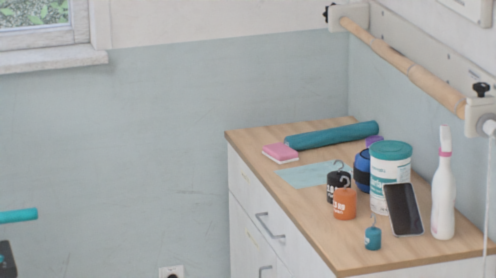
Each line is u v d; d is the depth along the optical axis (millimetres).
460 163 3408
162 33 3938
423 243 3256
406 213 3328
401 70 3382
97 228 4086
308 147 3867
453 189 3234
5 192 3961
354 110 4144
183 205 4145
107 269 4143
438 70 3426
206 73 4021
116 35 3899
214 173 4140
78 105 3936
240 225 4008
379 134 3954
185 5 3930
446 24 3393
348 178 3376
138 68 3952
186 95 4026
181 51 3974
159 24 3926
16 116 3892
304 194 3561
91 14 3903
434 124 3543
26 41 3914
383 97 3887
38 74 3869
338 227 3355
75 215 4051
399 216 3321
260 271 3703
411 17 3612
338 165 3753
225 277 4274
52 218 4032
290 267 3532
